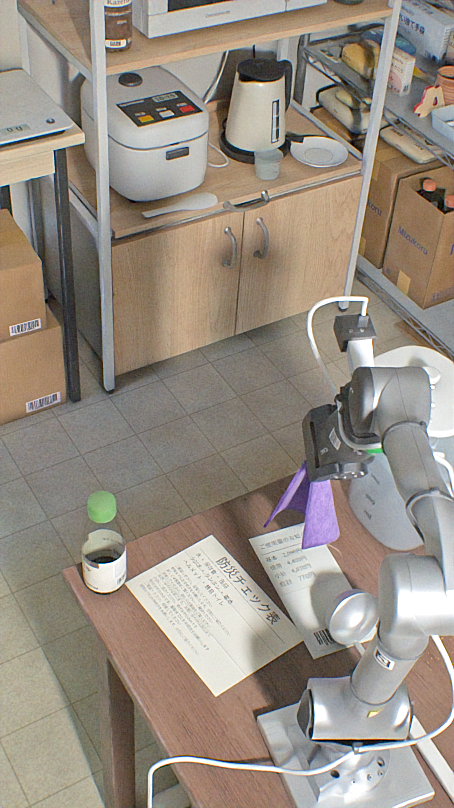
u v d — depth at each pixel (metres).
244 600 1.377
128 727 1.635
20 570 2.250
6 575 2.238
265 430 2.607
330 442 1.145
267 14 2.258
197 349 2.824
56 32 2.175
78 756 1.943
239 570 1.412
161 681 1.283
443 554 0.817
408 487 0.857
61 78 2.547
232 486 2.463
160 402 2.662
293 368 2.787
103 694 1.568
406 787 1.181
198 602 1.371
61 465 2.483
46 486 2.431
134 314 2.544
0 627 2.141
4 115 2.090
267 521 1.371
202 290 2.618
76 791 1.893
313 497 1.333
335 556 1.442
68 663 2.087
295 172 2.583
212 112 2.788
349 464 1.183
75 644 2.121
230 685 1.282
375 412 0.966
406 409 0.943
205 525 1.470
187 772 1.198
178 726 1.240
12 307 2.355
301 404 2.685
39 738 1.965
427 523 0.838
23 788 1.892
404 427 0.917
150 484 2.453
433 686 1.298
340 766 1.166
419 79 2.725
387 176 2.754
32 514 2.366
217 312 2.700
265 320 2.823
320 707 1.103
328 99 2.913
